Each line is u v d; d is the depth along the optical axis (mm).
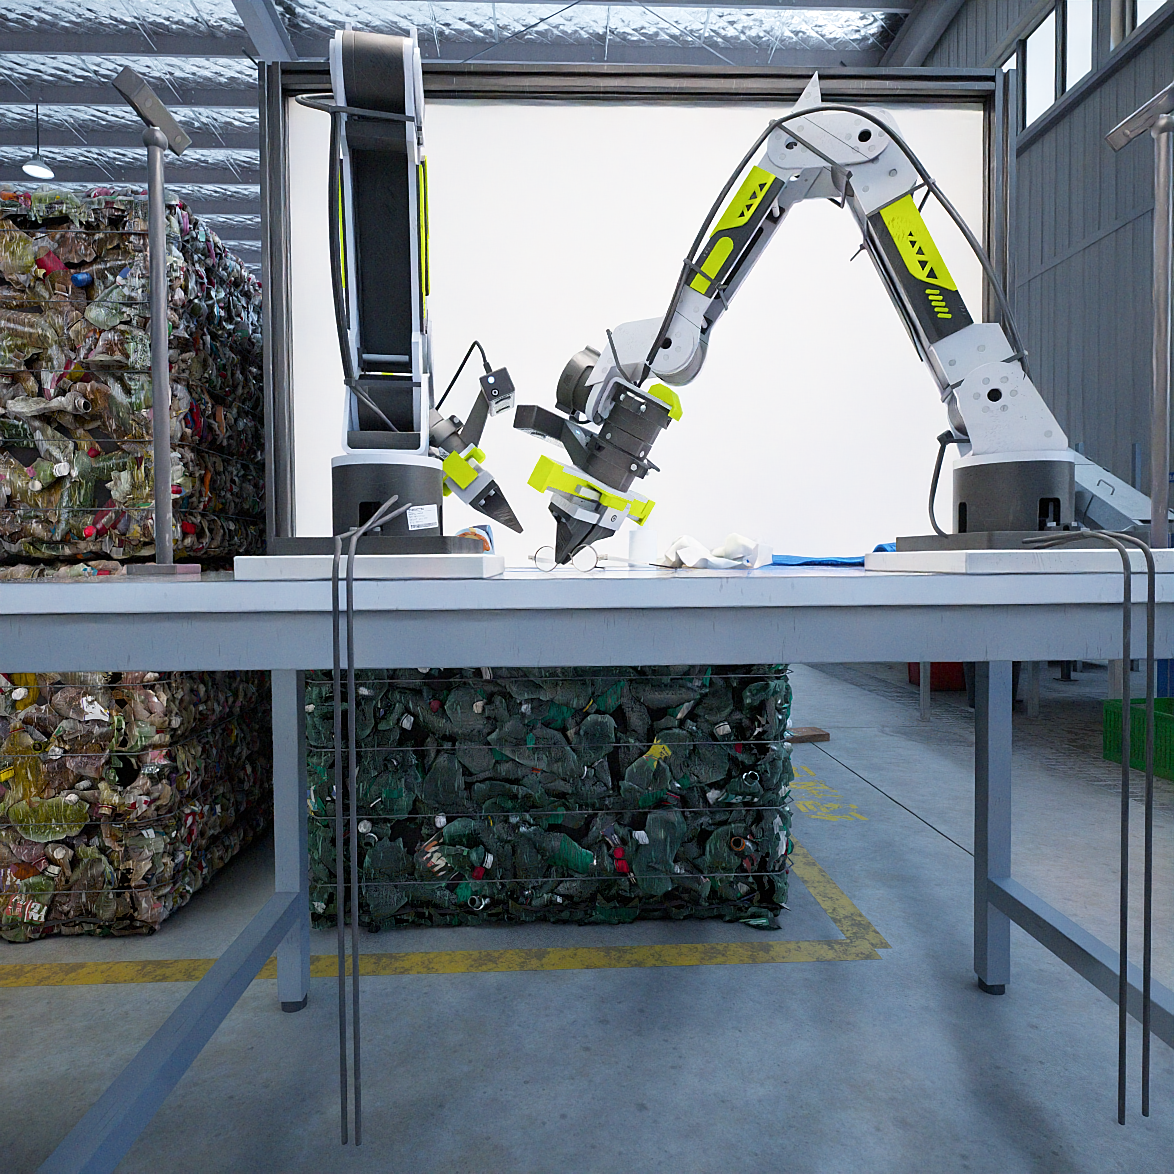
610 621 548
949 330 635
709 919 1643
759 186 682
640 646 549
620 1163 981
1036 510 605
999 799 1341
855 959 1474
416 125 608
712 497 1367
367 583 532
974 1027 1259
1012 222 1329
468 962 1474
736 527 1370
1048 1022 1271
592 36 11585
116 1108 792
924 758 2940
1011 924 1610
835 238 1361
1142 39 7006
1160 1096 1095
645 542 1126
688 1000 1342
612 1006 1326
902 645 554
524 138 1342
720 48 11853
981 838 1362
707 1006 1324
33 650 537
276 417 1312
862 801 2429
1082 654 558
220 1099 1104
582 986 1389
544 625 547
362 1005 1335
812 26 11420
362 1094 1112
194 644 540
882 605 554
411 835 1628
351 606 492
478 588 535
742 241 689
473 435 777
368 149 589
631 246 1352
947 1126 1041
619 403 736
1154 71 6957
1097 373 7705
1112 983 1040
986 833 1346
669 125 1348
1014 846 2042
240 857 2009
